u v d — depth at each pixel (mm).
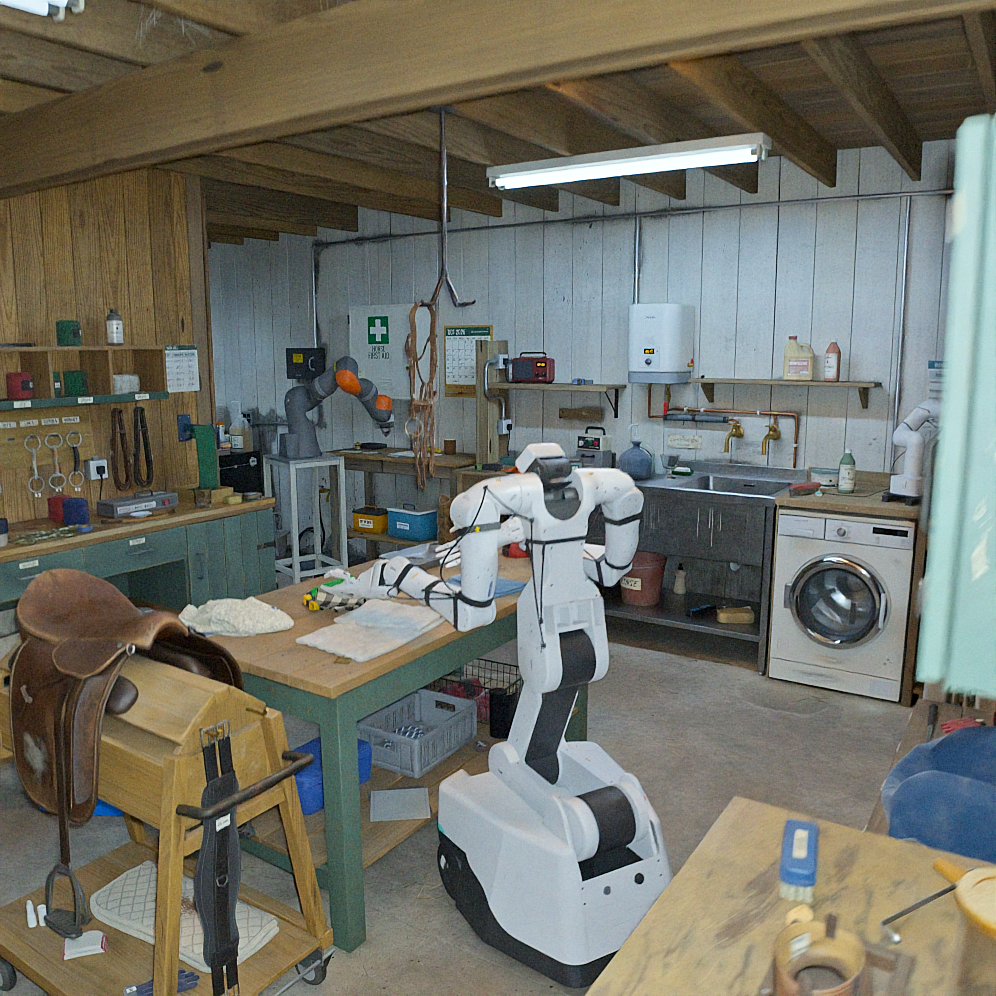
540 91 3271
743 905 1126
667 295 4796
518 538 2688
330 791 2185
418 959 2229
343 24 1956
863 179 4143
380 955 2243
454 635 2443
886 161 4073
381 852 2329
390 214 5771
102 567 3499
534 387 5051
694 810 2965
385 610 2551
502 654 4513
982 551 616
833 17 1423
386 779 2725
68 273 3752
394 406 5995
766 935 1065
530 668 2251
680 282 4739
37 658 1873
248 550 4153
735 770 3247
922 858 1221
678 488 4268
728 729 3602
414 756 2705
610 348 5031
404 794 2628
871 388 4274
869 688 3880
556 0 1660
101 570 3496
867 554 3800
